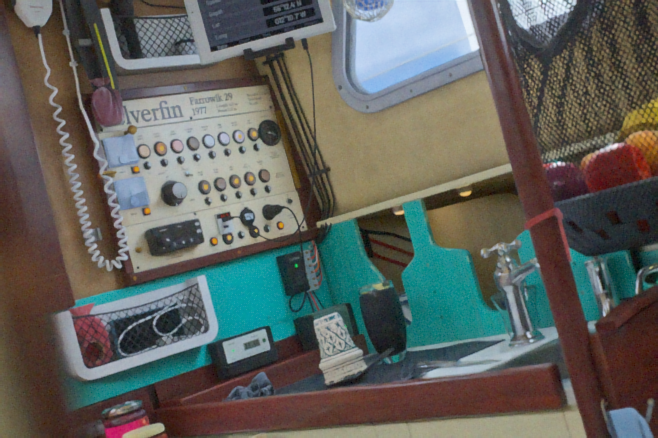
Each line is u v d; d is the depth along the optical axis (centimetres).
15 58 179.3
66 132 185.0
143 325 180.8
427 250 195.3
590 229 131.2
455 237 201.9
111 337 181.8
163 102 197.9
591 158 126.1
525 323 165.1
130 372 183.1
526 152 117.0
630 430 110.7
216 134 204.7
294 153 216.5
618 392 116.4
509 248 163.7
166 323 187.6
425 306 198.3
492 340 178.4
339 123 206.7
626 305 122.0
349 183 210.4
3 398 11.9
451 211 202.6
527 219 118.1
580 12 128.0
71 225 182.0
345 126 205.9
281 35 179.5
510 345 165.8
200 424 173.6
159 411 182.6
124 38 196.8
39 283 12.0
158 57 196.0
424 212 194.6
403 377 163.3
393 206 200.1
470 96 182.8
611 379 116.0
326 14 179.7
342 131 206.9
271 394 181.2
